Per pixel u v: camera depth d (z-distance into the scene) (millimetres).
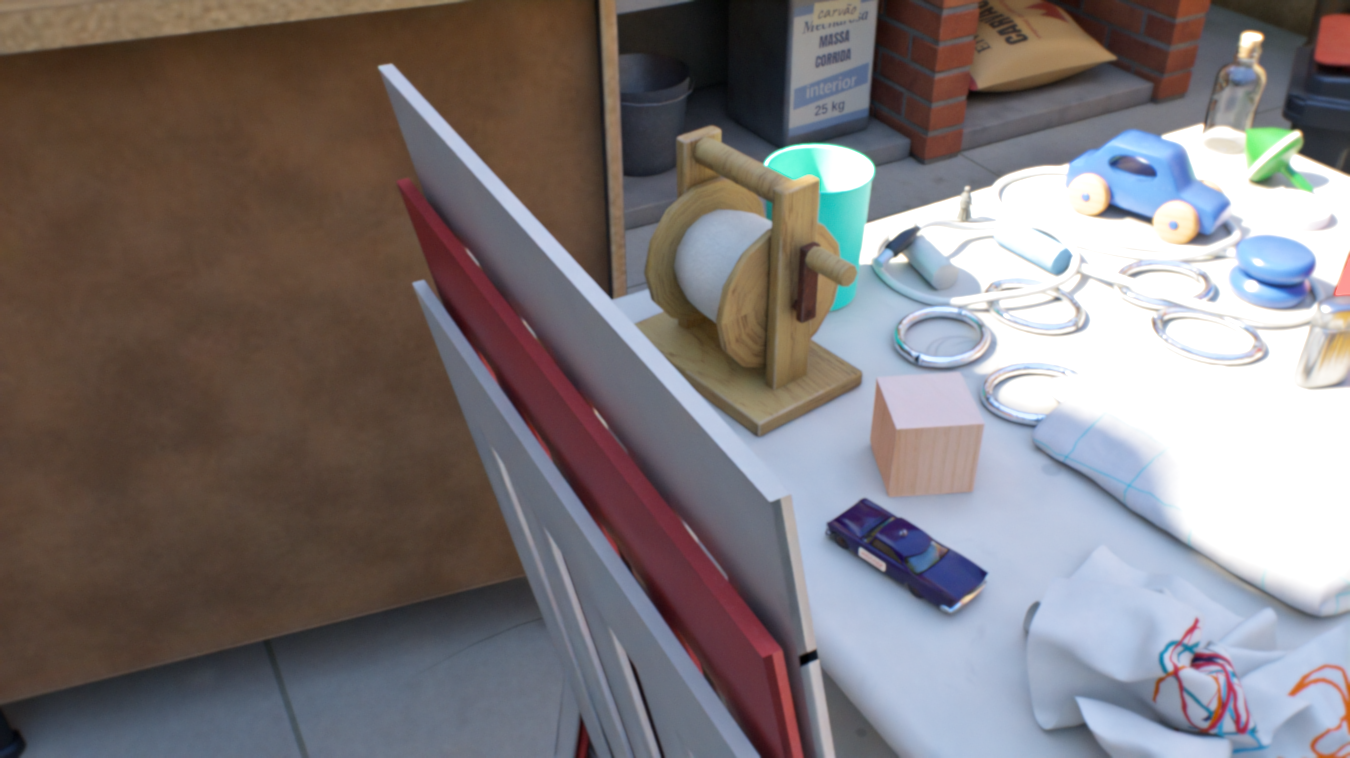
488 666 1501
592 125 1175
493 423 538
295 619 1390
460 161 449
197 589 1321
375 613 1576
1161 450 697
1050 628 541
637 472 381
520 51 1111
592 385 412
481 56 1101
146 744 1408
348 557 1366
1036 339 828
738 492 308
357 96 1084
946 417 674
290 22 1030
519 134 1155
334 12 967
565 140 1174
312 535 1333
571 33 1117
